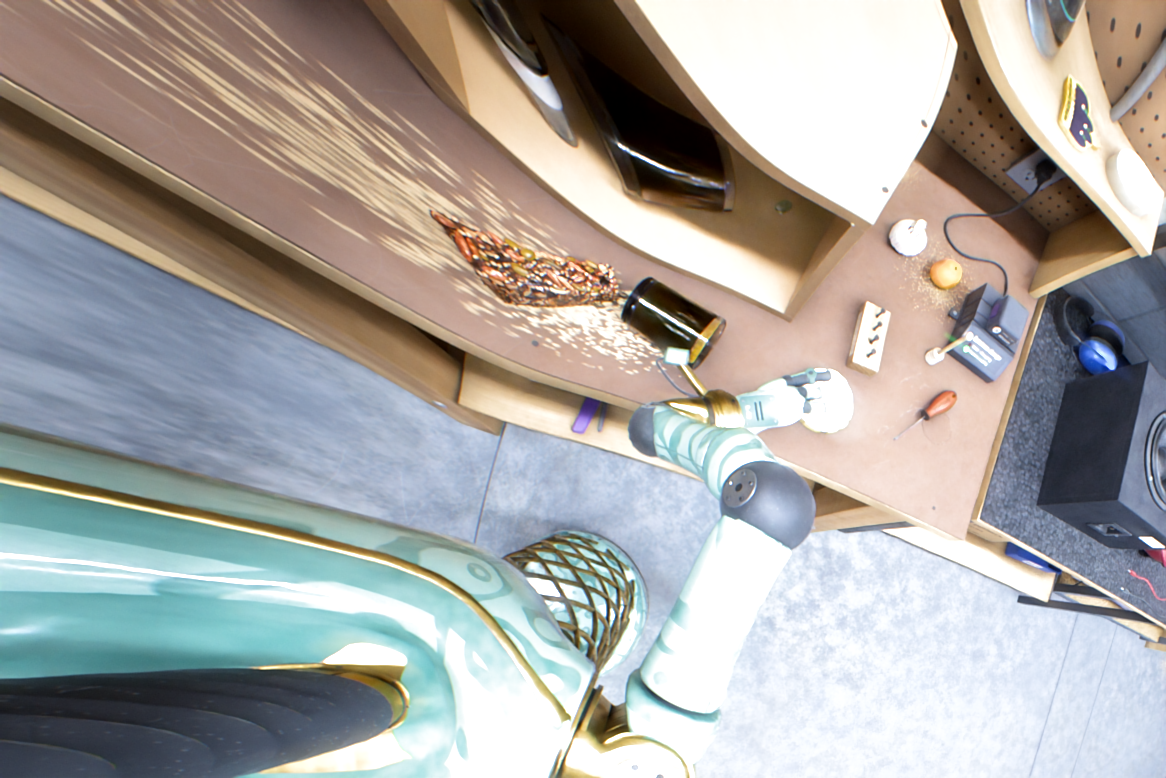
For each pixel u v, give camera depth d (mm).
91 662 132
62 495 127
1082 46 369
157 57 242
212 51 247
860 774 1745
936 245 591
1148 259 732
